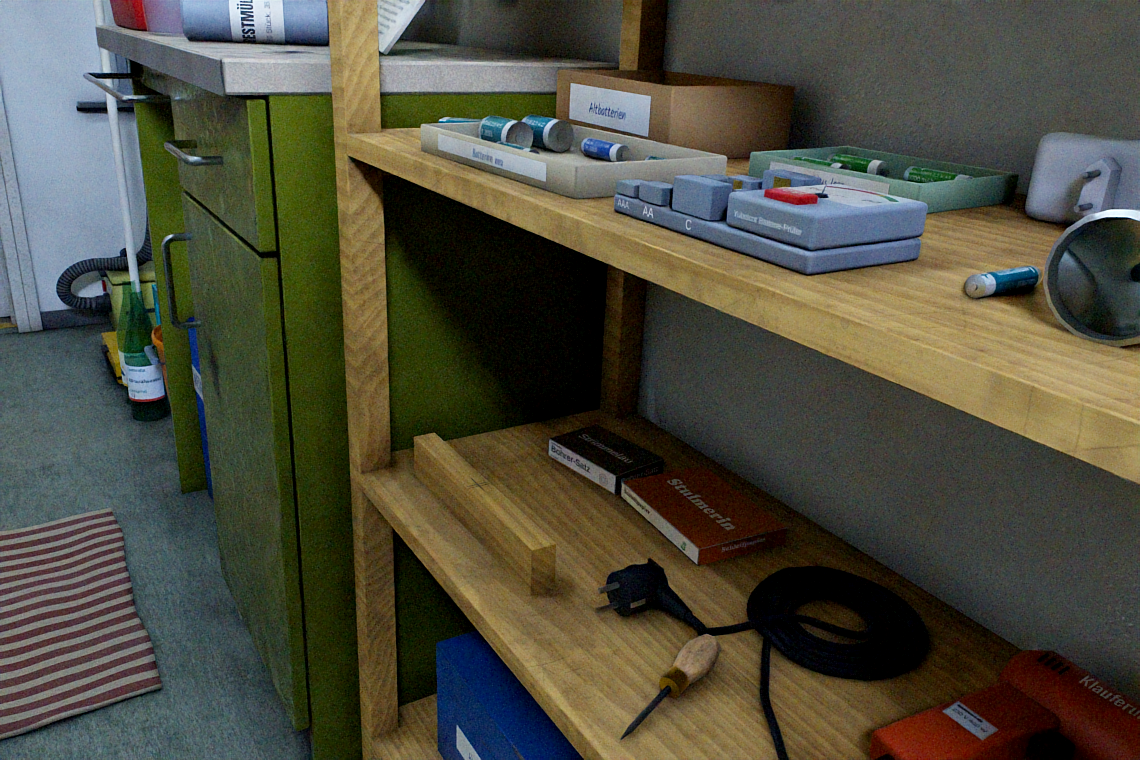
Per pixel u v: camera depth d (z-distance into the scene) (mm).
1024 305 410
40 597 1497
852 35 802
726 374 1012
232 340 1102
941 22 729
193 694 1316
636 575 764
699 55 971
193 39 1141
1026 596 743
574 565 840
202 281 1205
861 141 811
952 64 726
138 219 2742
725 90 784
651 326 1116
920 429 805
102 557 1607
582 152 766
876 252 460
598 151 744
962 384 342
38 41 2478
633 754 628
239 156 933
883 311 393
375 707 1102
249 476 1141
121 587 1528
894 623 769
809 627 768
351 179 881
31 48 2475
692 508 909
